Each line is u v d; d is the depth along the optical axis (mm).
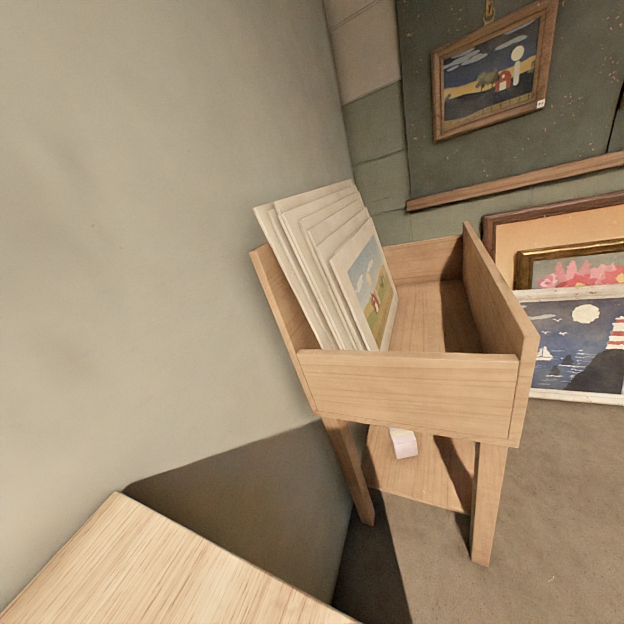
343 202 627
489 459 425
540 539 650
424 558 677
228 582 148
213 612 138
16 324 180
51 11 204
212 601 142
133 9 262
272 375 457
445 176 885
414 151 880
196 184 324
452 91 761
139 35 267
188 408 301
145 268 262
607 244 772
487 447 412
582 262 822
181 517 287
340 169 859
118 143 244
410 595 626
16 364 179
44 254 195
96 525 201
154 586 156
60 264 203
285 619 129
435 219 982
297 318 461
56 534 194
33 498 184
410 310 775
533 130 748
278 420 468
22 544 178
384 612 613
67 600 162
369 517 739
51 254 198
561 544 633
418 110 819
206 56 348
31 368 186
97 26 233
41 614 159
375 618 608
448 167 869
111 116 240
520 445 855
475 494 499
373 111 875
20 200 184
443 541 696
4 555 171
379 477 724
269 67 489
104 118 235
